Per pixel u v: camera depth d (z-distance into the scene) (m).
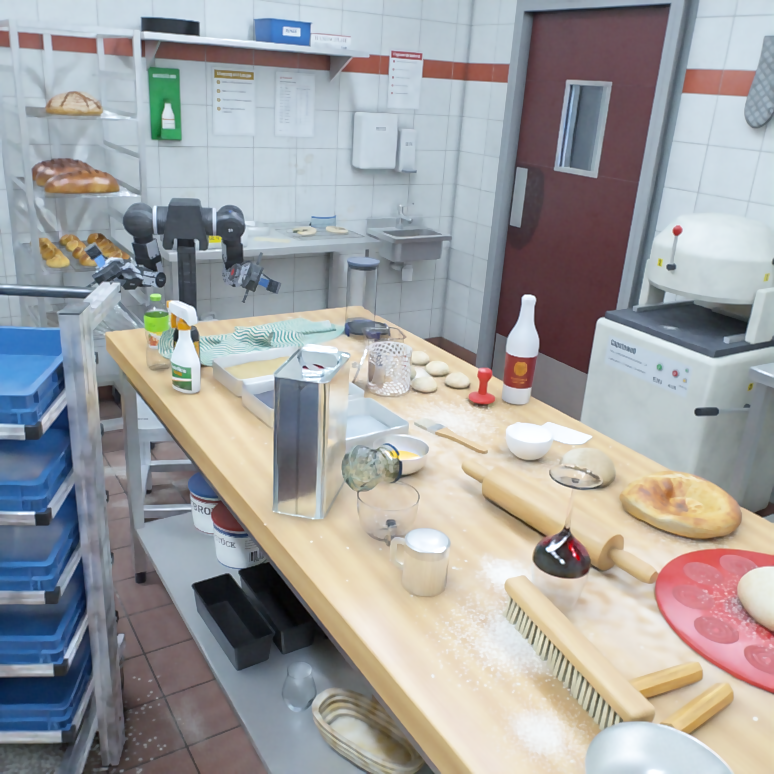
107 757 1.941
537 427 1.763
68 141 3.584
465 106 4.627
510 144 4.248
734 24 3.126
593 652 1.040
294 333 2.374
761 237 2.760
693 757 0.903
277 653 2.075
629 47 3.549
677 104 3.397
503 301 4.560
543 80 4.033
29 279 3.579
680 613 1.224
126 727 2.087
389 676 1.079
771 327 2.833
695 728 1.007
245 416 1.848
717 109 3.243
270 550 1.409
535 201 4.212
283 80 4.011
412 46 4.335
